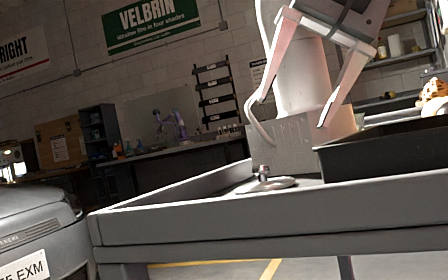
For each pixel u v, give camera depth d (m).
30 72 6.189
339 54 4.075
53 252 1.713
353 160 0.332
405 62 4.259
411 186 0.199
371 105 4.003
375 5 0.447
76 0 5.766
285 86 0.529
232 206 0.249
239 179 0.543
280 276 2.366
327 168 0.347
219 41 5.014
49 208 1.841
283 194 0.233
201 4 5.062
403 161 0.307
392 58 3.895
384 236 0.208
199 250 0.265
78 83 5.866
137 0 5.395
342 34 0.455
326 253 0.224
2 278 1.438
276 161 0.512
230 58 4.980
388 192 0.205
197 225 0.263
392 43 3.915
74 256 1.847
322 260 2.487
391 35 3.910
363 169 0.327
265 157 0.519
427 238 0.198
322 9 0.440
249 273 2.527
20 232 1.613
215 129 5.130
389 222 0.206
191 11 5.114
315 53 0.522
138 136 5.389
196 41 5.128
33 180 5.459
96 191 5.507
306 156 0.477
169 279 2.719
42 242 1.677
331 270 2.291
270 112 4.850
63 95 5.986
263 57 4.827
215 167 5.172
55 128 6.069
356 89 4.468
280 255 0.237
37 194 1.942
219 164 5.148
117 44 5.560
